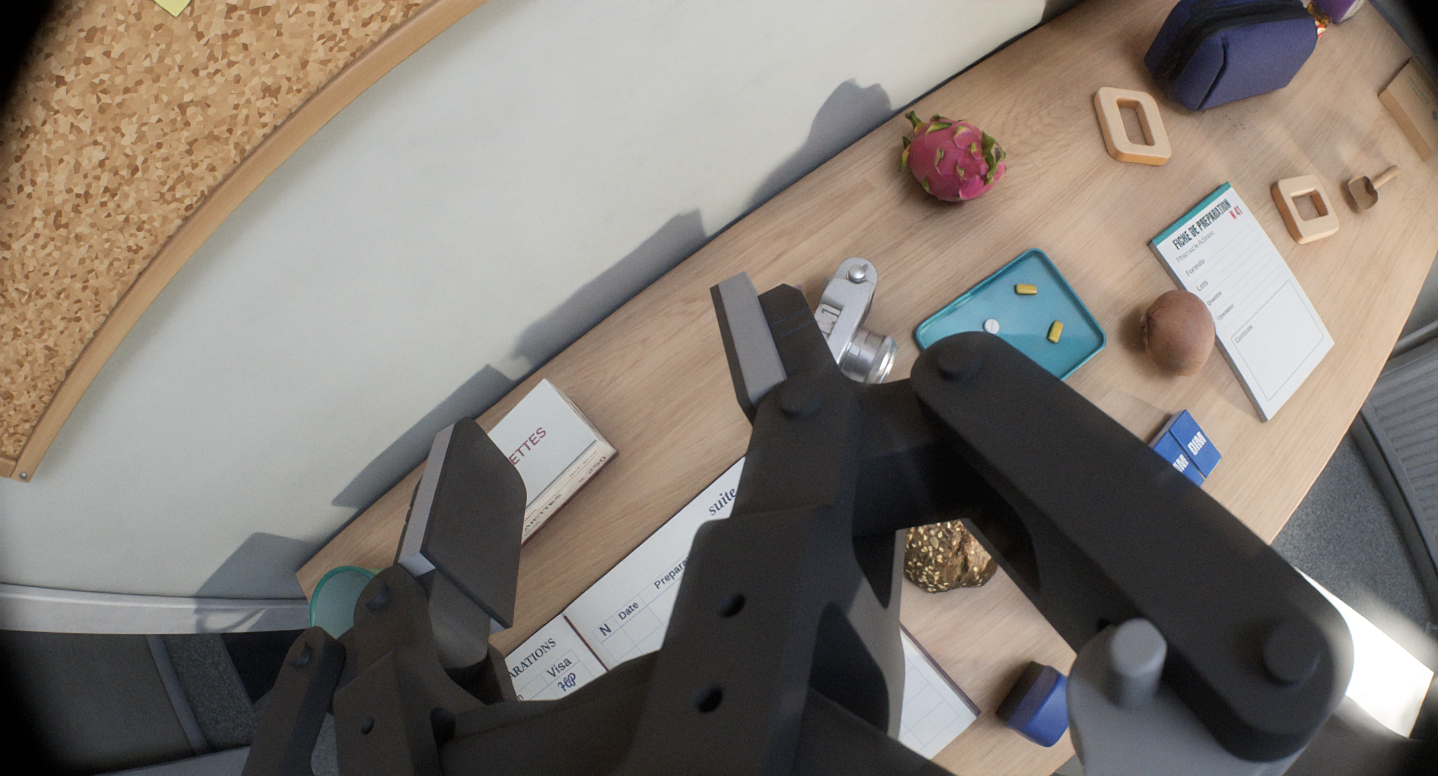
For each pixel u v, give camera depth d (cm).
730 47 41.3
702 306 60.4
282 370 37.6
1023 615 51.3
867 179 61.8
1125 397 54.5
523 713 6.7
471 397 57.6
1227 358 53.6
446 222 38.3
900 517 8.4
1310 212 56.2
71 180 16.6
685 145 47.8
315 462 48.1
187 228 23.0
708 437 57.6
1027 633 50.9
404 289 40.5
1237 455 51.8
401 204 34.5
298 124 23.8
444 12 24.4
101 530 33.0
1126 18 64.2
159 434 32.4
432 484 11.2
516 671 52.9
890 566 8.3
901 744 5.1
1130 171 59.4
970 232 59.5
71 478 27.9
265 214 27.9
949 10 52.5
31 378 20.3
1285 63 50.7
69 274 19.3
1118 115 59.1
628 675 6.5
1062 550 5.5
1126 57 62.8
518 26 29.7
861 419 8.1
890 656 7.6
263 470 43.7
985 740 49.1
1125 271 57.1
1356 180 55.4
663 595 53.3
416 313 43.3
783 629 5.4
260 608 57.4
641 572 53.9
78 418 25.9
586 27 32.6
